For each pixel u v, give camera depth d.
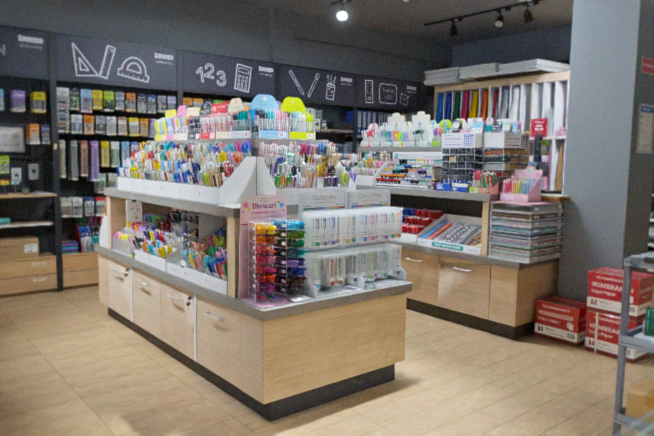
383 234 3.144
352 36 7.543
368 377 3.135
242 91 6.265
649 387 2.380
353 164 5.287
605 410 2.914
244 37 6.608
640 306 3.579
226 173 2.971
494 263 4.057
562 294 4.194
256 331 2.688
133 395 3.013
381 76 7.993
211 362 3.062
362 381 3.108
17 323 4.250
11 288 4.990
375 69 7.909
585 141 3.999
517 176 4.183
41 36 4.965
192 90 5.889
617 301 3.641
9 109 5.066
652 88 3.904
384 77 8.031
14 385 3.121
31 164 5.185
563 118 7.004
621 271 3.764
